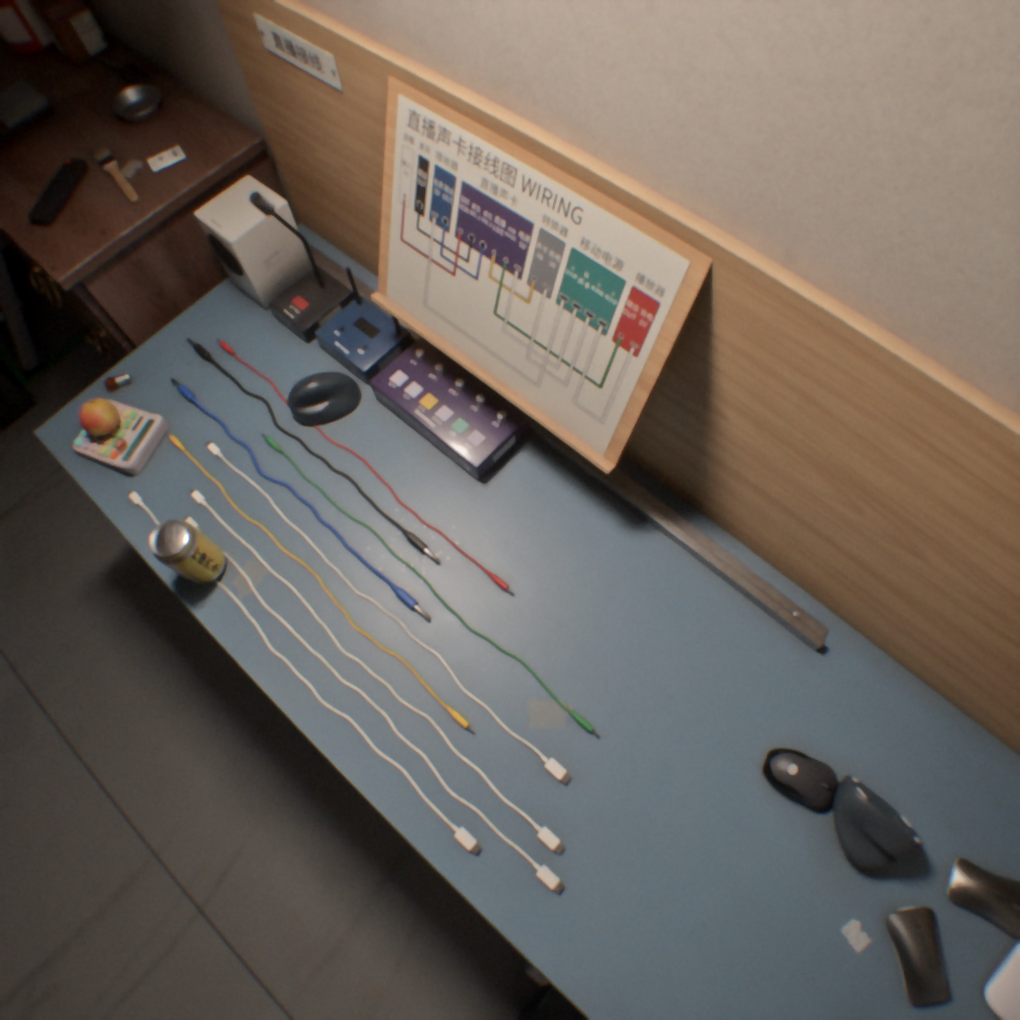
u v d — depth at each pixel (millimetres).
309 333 1115
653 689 895
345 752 868
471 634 929
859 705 879
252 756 1618
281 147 1064
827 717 874
